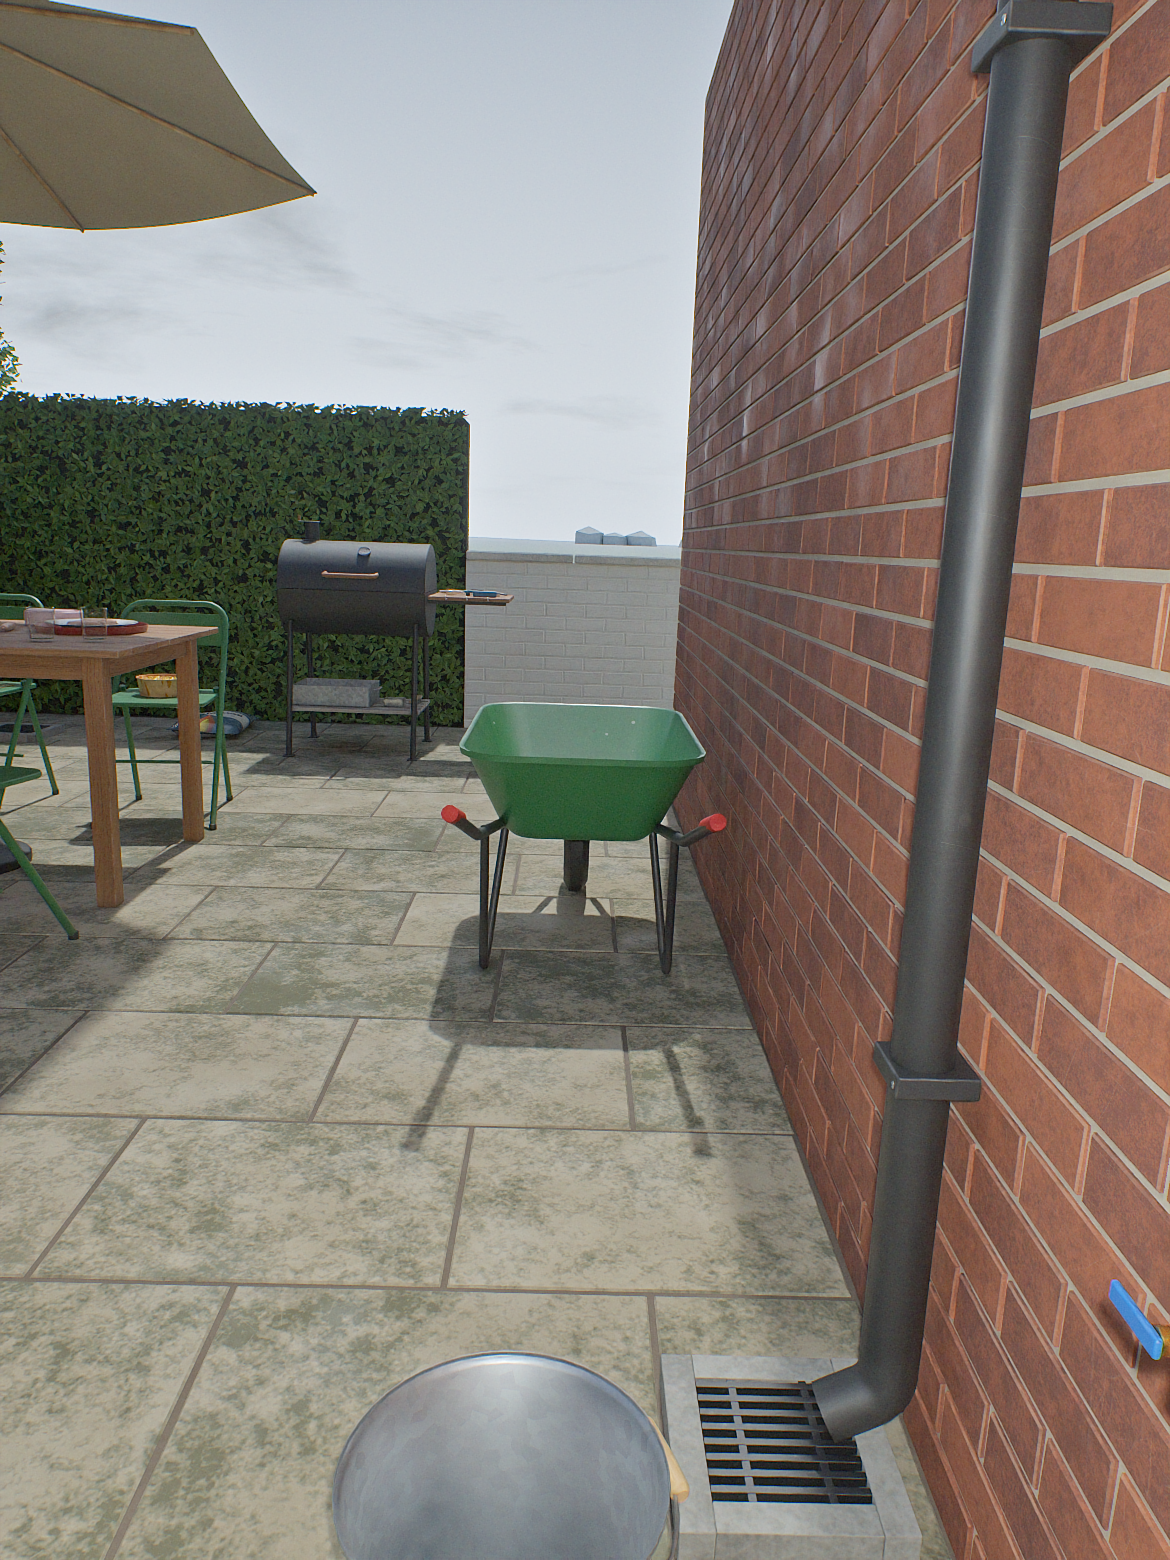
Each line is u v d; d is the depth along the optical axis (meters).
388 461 5.944
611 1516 1.039
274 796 4.466
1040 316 1.005
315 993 2.567
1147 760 0.836
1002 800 1.113
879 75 1.679
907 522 1.465
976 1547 1.118
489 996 2.588
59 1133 1.938
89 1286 1.551
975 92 1.268
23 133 3.524
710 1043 2.384
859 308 1.756
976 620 1.049
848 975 1.688
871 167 1.720
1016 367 1.000
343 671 6.209
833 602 1.887
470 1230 1.709
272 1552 1.157
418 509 6.003
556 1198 1.800
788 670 2.236
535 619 6.132
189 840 3.773
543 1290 1.583
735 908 2.835
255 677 6.201
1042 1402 0.979
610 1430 1.042
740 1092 2.174
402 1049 2.303
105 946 2.807
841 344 1.868
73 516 6.000
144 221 3.940
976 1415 1.128
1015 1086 1.059
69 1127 1.958
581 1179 1.856
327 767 5.060
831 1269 1.647
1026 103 0.955
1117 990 0.871
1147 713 0.839
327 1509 1.211
